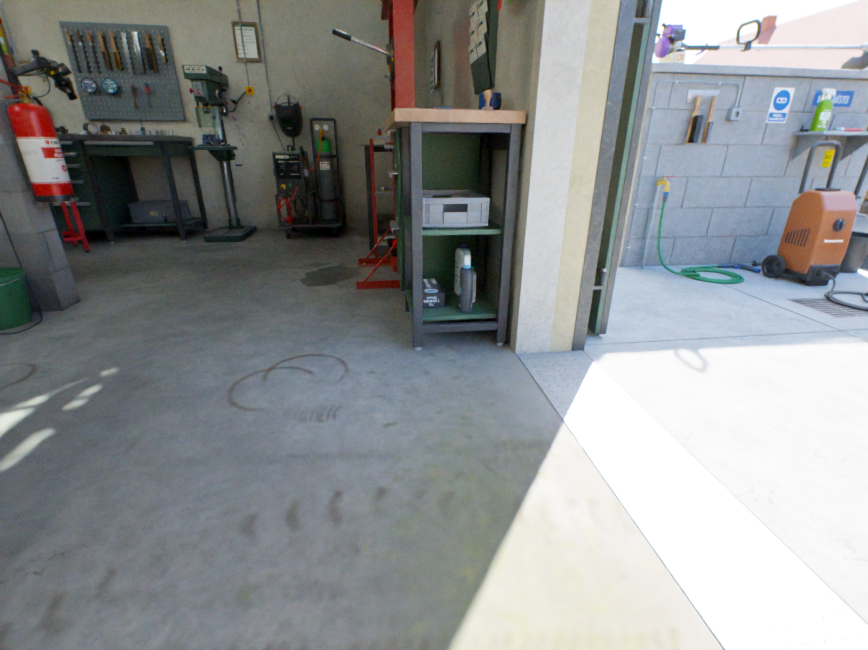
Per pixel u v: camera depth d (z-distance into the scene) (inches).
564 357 70.83
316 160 171.16
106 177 149.92
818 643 30.08
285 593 33.32
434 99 146.33
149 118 156.87
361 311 90.30
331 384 62.57
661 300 98.27
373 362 69.03
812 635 30.58
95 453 48.23
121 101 153.75
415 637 30.35
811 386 63.06
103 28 145.34
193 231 172.31
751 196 122.77
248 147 166.04
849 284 111.09
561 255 66.62
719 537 38.23
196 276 113.41
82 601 32.62
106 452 48.40
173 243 151.09
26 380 62.98
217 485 43.84
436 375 65.26
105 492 42.84
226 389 61.07
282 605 32.45
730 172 119.15
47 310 89.00
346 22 155.36
